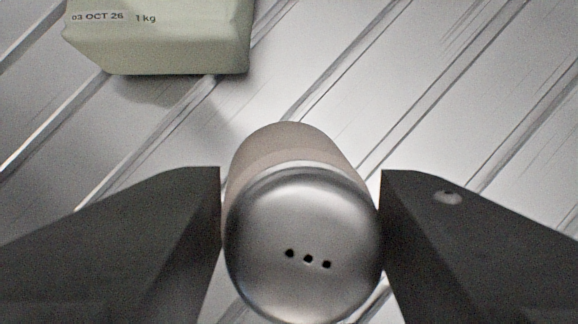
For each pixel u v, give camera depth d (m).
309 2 0.269
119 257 0.066
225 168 0.256
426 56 0.261
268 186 0.089
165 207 0.086
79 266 0.063
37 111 0.266
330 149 0.124
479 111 0.255
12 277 0.060
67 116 0.278
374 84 0.260
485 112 0.254
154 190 0.095
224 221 0.114
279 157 0.112
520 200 0.246
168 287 0.067
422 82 0.259
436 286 0.070
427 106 0.269
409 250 0.086
